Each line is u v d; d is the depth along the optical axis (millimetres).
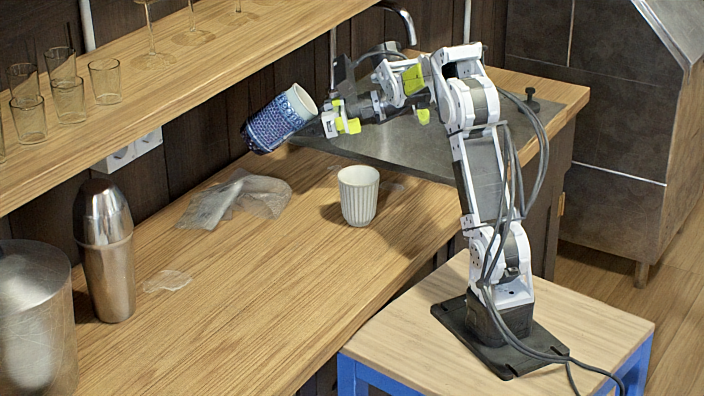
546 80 2465
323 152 2159
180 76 1610
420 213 1945
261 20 1817
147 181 1948
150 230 1900
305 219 1930
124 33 1794
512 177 1579
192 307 1695
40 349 1414
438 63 1660
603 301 3261
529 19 3070
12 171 1350
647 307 3232
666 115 2976
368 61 2544
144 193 1949
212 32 1769
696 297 3275
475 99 1614
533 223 2455
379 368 1643
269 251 1837
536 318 1740
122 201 1580
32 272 1422
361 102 1936
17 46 1600
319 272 1780
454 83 1629
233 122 2133
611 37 2962
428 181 2050
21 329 1379
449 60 1636
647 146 3048
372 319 1740
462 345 1679
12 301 1375
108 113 1498
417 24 2715
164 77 1607
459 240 2047
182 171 2031
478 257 1619
